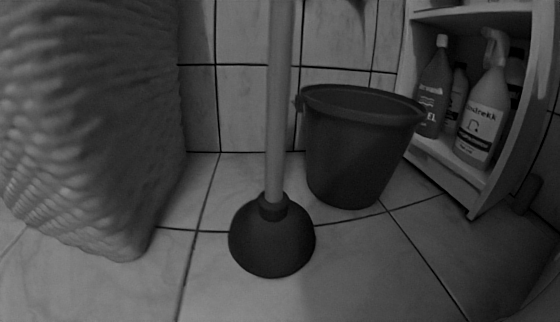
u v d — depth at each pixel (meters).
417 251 0.195
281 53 0.151
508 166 0.173
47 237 0.131
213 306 0.137
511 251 0.121
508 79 0.224
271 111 0.168
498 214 0.204
